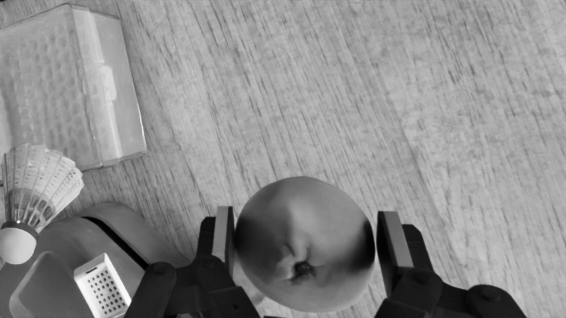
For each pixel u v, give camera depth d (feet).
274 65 1.417
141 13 1.613
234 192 1.488
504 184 1.173
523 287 1.163
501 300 0.644
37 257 1.421
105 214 1.560
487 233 1.192
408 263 0.722
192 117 1.543
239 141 1.474
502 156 1.172
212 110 1.511
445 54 1.219
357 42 1.311
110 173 1.694
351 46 1.319
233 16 1.468
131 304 0.762
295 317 1.417
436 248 1.244
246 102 1.460
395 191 1.283
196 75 1.531
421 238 0.770
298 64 1.385
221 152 1.502
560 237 1.127
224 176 1.501
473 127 1.197
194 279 0.798
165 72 1.580
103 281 1.313
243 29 1.455
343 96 1.333
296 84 1.390
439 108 1.229
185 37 1.543
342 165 1.341
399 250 0.744
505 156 1.170
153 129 1.609
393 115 1.278
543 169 1.137
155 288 0.777
